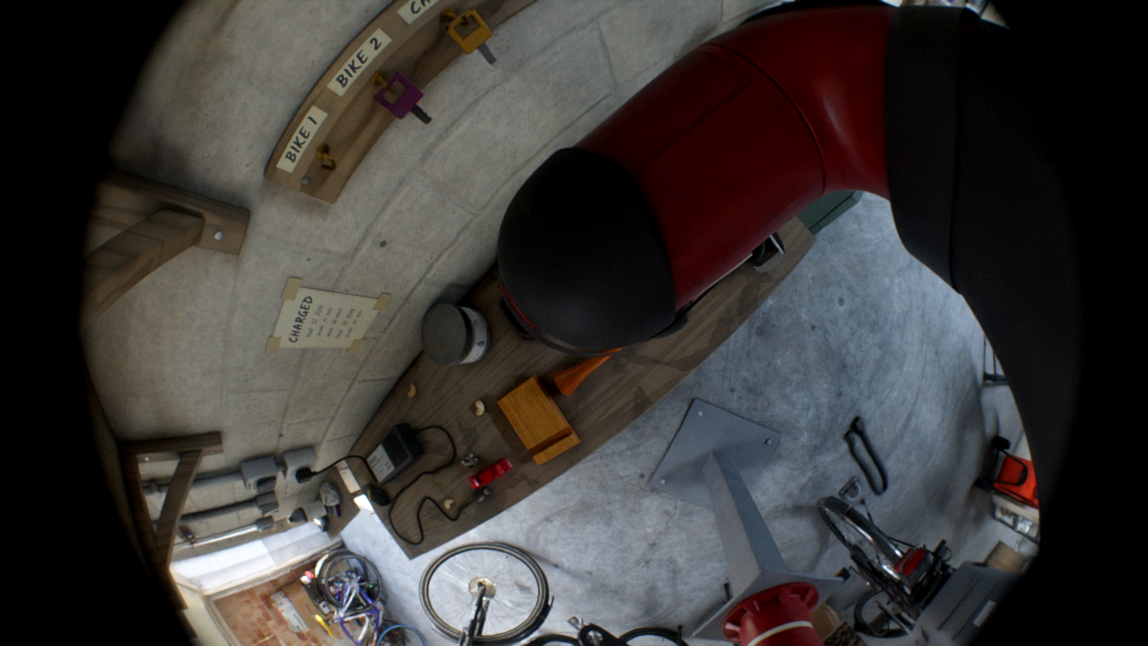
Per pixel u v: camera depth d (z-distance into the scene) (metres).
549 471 0.436
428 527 0.495
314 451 0.414
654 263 0.091
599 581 1.215
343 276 0.262
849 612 0.703
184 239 0.060
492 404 0.469
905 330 0.914
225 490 0.206
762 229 0.092
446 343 0.420
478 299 0.490
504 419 0.461
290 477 0.353
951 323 0.788
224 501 0.206
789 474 1.043
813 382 1.059
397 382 0.534
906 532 0.709
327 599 1.070
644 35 0.258
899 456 0.846
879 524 0.811
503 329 0.473
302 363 0.283
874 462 0.901
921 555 0.231
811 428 1.039
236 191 0.101
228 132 0.067
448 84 0.189
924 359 0.854
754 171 0.076
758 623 0.261
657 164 0.083
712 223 0.087
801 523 0.983
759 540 0.511
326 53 0.091
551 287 0.099
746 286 0.383
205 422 0.145
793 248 0.367
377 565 1.693
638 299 0.098
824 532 0.930
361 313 0.324
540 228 0.096
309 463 0.388
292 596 0.888
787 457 1.057
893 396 0.910
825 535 0.924
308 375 0.306
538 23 0.183
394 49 0.121
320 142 0.134
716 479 0.927
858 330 1.008
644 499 1.211
